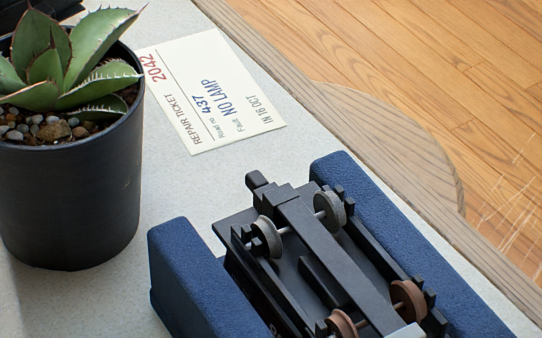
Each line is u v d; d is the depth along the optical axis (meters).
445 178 1.015
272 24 1.985
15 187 0.518
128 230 0.572
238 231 0.497
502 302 0.559
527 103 1.849
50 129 0.512
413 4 2.036
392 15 2.011
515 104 1.846
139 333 0.541
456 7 2.032
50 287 0.560
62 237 0.544
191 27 0.712
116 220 0.555
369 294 0.463
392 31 1.978
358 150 0.635
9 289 0.559
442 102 1.846
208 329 0.481
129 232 0.575
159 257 0.508
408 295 0.460
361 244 0.502
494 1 2.047
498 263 0.577
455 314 0.483
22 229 0.544
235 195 0.608
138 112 0.523
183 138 0.637
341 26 1.985
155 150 0.631
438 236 0.590
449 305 0.486
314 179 0.549
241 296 0.488
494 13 2.021
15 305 0.552
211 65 0.684
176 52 0.692
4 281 0.562
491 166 1.742
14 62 0.516
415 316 0.462
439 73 1.899
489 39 1.967
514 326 0.549
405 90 1.866
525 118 1.822
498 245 1.626
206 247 0.508
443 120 1.815
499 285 0.568
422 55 1.932
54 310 0.550
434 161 1.031
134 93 0.538
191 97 0.662
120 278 0.565
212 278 0.494
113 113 0.515
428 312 0.469
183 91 0.666
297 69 0.685
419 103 1.843
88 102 0.532
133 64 0.544
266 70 0.685
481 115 1.825
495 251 0.583
